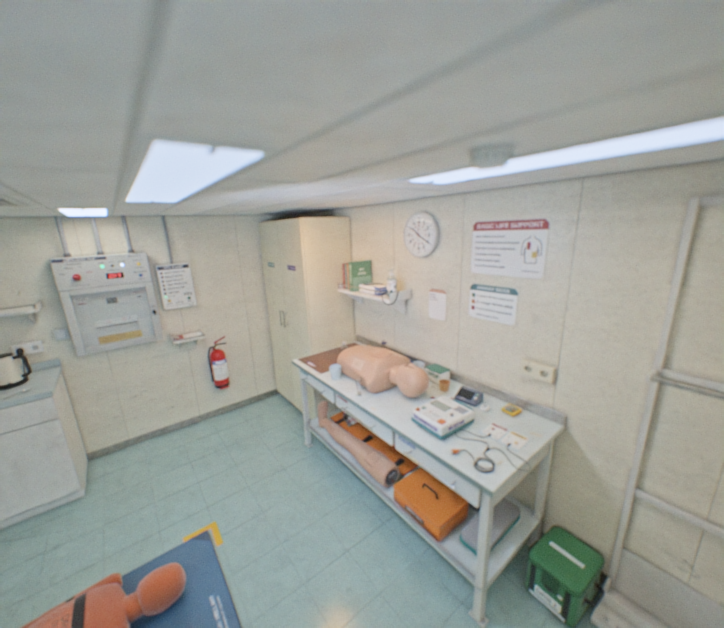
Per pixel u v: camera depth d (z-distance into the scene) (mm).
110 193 1324
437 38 322
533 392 1797
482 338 1993
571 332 1586
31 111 459
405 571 1795
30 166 791
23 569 1895
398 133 644
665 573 1450
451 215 2006
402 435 1682
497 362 1941
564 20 302
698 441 1290
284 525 2107
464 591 1685
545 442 1560
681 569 1412
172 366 3070
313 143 693
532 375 1745
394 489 1966
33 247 2358
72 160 749
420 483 1973
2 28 279
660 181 1238
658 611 1497
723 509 1269
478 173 1178
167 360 3034
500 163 785
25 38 294
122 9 262
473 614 1568
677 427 1333
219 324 3263
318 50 334
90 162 776
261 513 2207
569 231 1512
